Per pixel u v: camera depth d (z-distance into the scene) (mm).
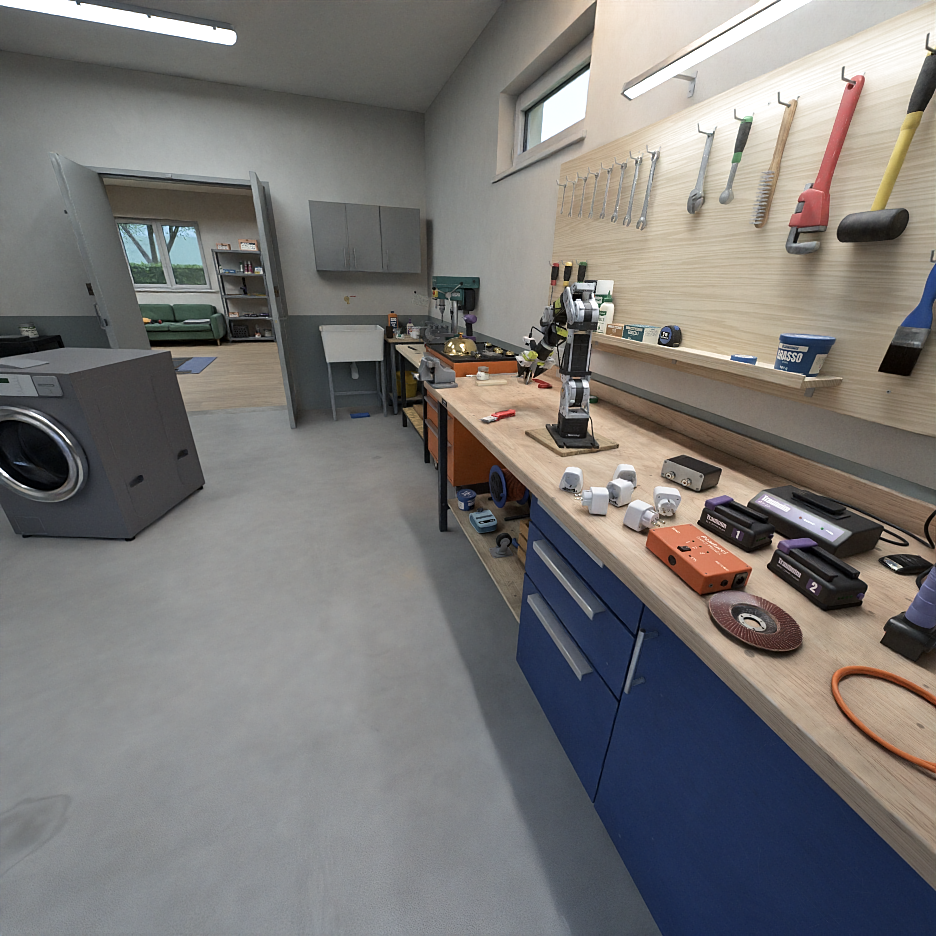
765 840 638
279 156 3748
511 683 1577
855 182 926
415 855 1101
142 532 2427
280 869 1068
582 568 1043
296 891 1031
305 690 1530
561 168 1951
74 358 2274
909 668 587
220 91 3461
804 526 850
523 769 1301
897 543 868
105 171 3430
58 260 3551
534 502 1255
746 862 676
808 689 553
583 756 1151
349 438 3908
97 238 3280
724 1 1184
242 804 1197
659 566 786
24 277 3525
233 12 2508
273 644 1716
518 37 2236
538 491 1090
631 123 1561
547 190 2144
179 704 1469
